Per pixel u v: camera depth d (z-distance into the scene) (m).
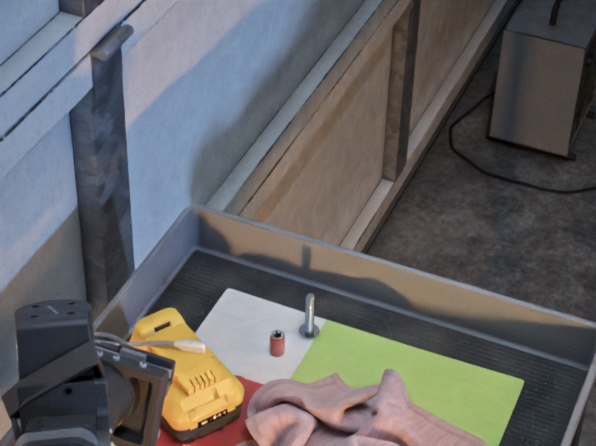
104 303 1.714
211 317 1.519
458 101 3.292
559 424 1.407
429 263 2.851
